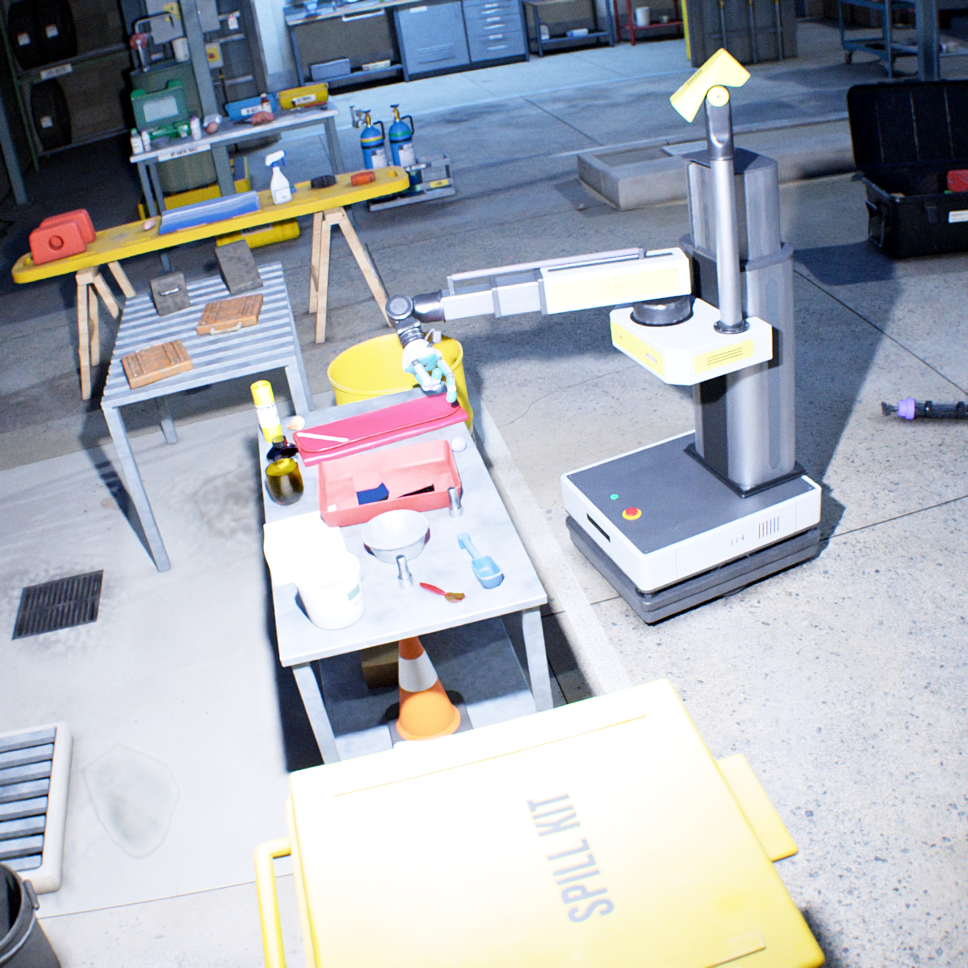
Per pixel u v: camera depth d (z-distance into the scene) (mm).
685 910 1090
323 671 2539
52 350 5268
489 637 2571
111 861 2277
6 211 8583
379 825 1265
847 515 3075
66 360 5104
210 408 4339
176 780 2500
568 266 2562
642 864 1157
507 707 2348
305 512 2332
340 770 1358
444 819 1262
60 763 2497
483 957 1074
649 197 5850
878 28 10853
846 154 5975
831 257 4864
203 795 2447
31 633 3135
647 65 9754
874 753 2261
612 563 2868
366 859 1219
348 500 2337
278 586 2102
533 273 2582
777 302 2568
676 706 1376
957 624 2578
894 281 4532
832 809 2145
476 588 2011
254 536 3439
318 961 1094
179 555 3399
